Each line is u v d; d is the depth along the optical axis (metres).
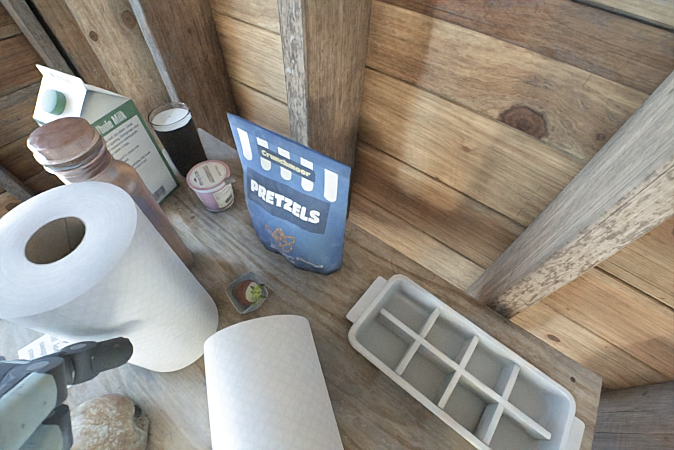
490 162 0.448
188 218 0.501
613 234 0.255
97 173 0.262
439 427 0.340
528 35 0.311
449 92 0.414
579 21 0.276
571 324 0.560
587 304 0.503
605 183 0.273
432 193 0.567
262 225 0.419
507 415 0.337
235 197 0.535
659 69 0.262
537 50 0.315
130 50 0.820
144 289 0.232
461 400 0.357
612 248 0.264
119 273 0.202
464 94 0.402
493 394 0.333
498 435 0.335
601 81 0.297
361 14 0.385
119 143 0.399
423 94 0.442
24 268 0.188
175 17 0.538
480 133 0.427
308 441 0.236
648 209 0.224
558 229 0.331
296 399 0.253
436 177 0.535
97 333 0.218
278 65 0.587
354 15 0.374
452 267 0.680
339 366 0.377
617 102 0.299
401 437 0.332
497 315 0.430
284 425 0.236
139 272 0.222
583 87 0.311
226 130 0.801
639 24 0.251
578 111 0.329
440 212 0.587
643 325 0.457
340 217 0.346
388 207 0.679
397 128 0.516
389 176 0.609
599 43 0.278
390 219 0.705
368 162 0.620
